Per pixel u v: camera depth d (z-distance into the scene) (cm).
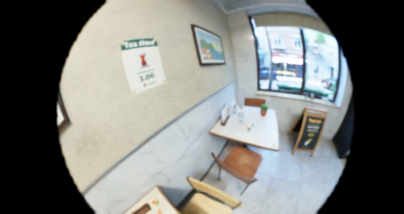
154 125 42.6
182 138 61.9
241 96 165.6
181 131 60.3
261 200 53.0
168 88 46.8
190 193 78.8
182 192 67.2
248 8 60.0
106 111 20.7
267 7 42.2
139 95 33.5
